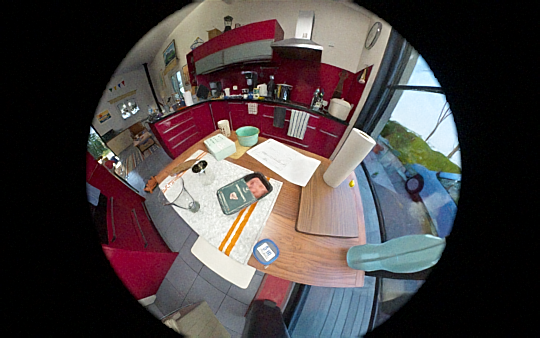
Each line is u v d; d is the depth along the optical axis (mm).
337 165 289
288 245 222
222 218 250
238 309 299
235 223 247
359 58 475
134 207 392
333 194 323
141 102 1509
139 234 259
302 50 550
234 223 246
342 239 228
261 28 420
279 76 1100
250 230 239
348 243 216
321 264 181
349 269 156
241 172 381
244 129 528
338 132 946
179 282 315
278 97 1143
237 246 203
